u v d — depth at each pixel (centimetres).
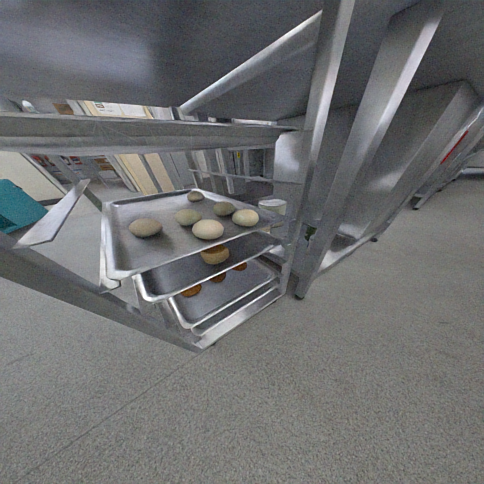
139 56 22.6
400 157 47.6
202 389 44.1
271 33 19.4
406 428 36.4
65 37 18.4
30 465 34.3
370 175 55.7
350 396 41.5
